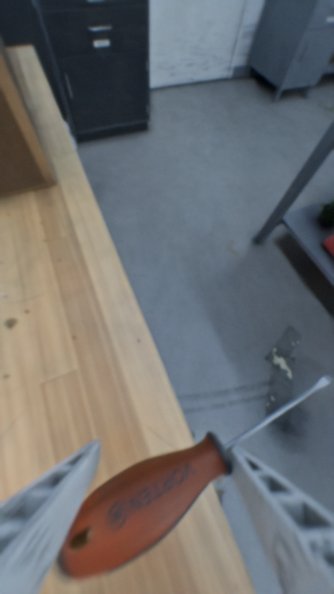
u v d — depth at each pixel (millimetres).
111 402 236
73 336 264
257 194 1694
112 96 1622
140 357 258
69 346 259
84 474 86
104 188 1634
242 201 1653
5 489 201
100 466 212
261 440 1002
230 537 195
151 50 2027
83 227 335
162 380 248
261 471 81
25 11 1148
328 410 1069
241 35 2189
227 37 2164
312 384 1118
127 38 1391
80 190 367
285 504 64
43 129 434
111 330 269
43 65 1346
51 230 329
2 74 238
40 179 350
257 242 1492
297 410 1063
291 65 2028
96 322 273
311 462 975
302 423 1040
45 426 223
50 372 245
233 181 1743
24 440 217
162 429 228
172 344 1168
